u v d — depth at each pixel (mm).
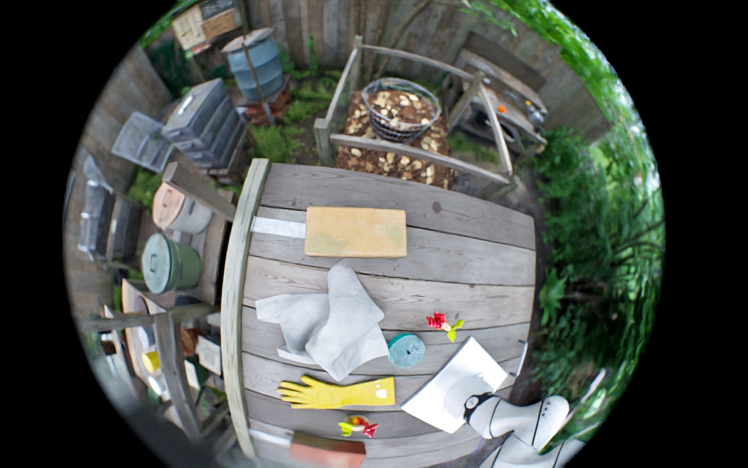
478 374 459
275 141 1507
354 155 1067
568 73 604
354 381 454
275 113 1492
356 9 757
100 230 525
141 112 897
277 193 526
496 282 545
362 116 1116
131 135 902
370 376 462
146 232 1268
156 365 352
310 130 1640
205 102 651
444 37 1093
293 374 441
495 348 505
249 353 439
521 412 201
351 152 1067
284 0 665
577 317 1107
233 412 358
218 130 882
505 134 1596
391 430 424
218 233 948
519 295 547
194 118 626
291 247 505
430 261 535
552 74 810
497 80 1099
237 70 855
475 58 1095
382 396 432
